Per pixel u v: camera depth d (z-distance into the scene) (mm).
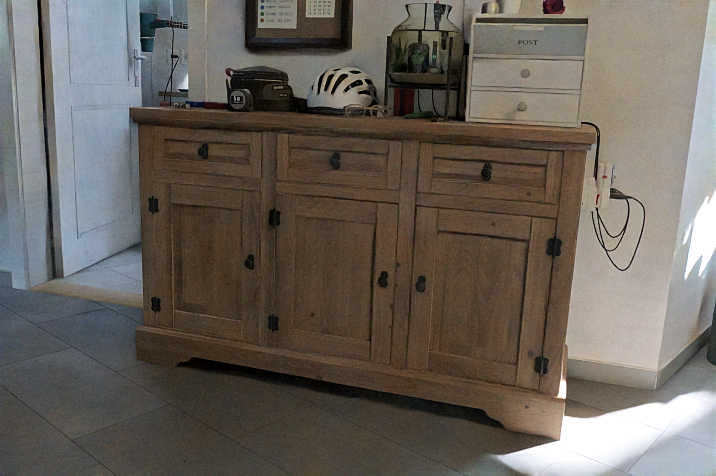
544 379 1825
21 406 1892
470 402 1886
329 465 1661
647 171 2051
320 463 1668
